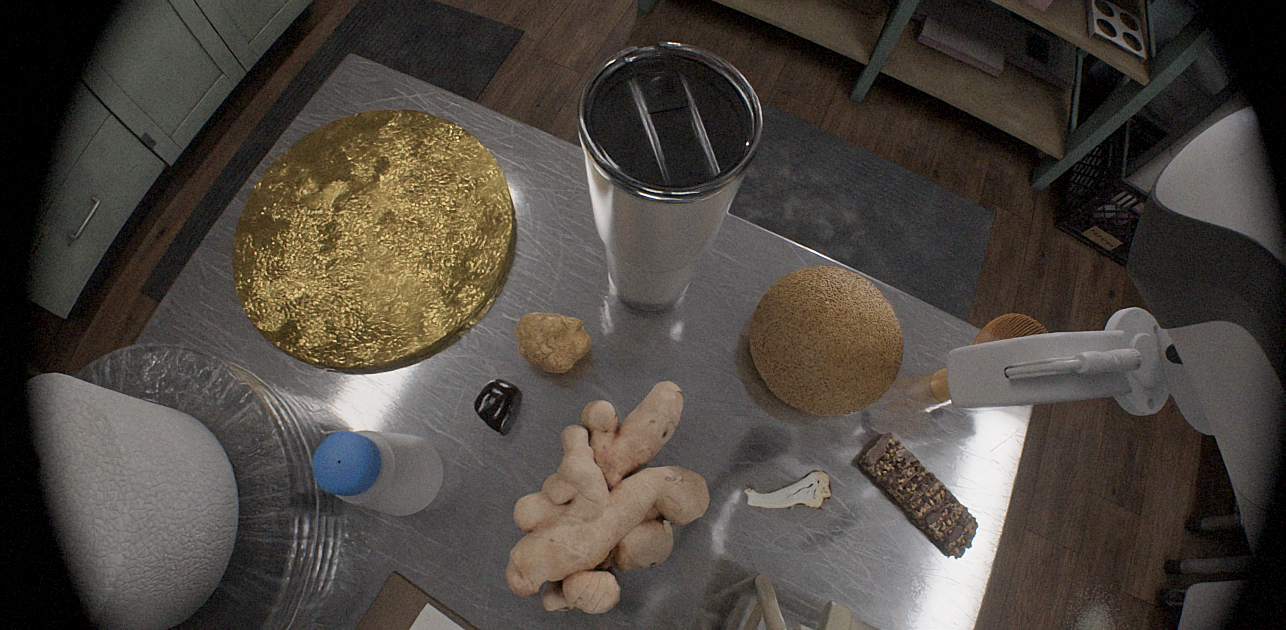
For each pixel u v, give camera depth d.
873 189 1.592
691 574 0.415
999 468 0.456
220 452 0.335
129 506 0.239
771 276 0.494
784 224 1.535
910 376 0.475
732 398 0.458
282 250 0.454
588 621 0.400
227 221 0.472
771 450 0.447
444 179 0.485
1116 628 1.268
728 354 0.469
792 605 0.413
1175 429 1.446
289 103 1.544
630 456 0.405
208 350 0.436
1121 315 0.291
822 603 0.415
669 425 0.419
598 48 1.679
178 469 0.285
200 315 0.444
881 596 0.419
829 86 1.701
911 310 0.494
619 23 1.716
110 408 0.255
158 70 1.187
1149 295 0.156
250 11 1.367
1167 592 1.254
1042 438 1.408
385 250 0.461
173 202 1.429
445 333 0.444
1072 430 1.421
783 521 0.431
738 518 0.430
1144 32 1.237
